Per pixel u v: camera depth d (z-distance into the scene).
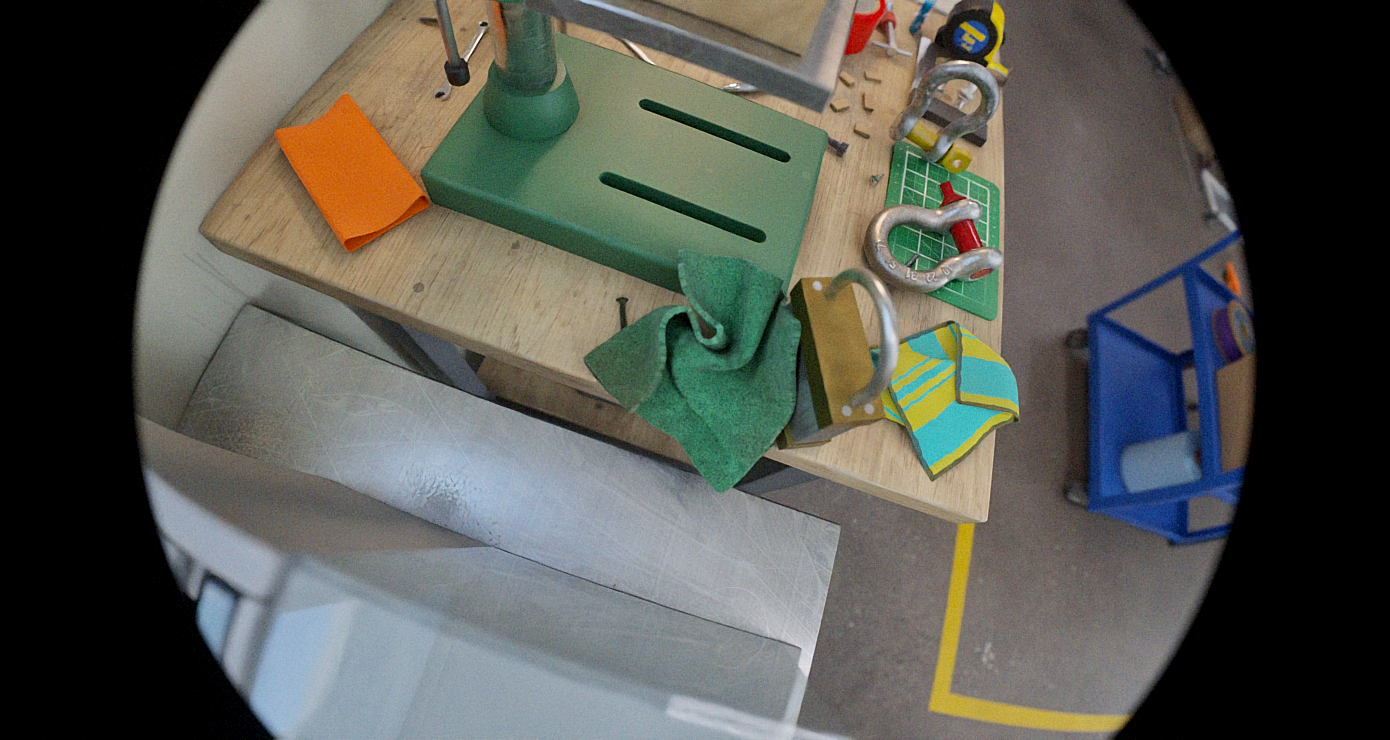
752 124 0.427
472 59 0.443
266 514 0.157
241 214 0.350
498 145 0.372
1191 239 2.058
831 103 0.501
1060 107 2.158
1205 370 1.056
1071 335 1.591
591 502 0.424
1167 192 2.143
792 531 0.447
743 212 0.392
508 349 0.356
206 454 0.211
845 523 1.273
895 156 0.493
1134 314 1.763
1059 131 2.079
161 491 0.116
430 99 0.419
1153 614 1.341
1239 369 1.018
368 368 0.426
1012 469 1.420
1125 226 1.944
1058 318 1.664
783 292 0.373
